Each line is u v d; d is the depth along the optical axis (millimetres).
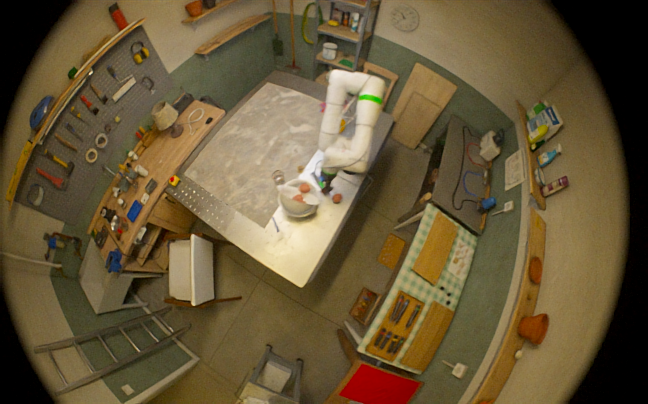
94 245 1184
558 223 567
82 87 574
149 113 1343
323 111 1533
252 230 1246
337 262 2076
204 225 2149
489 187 1464
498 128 1475
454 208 1430
